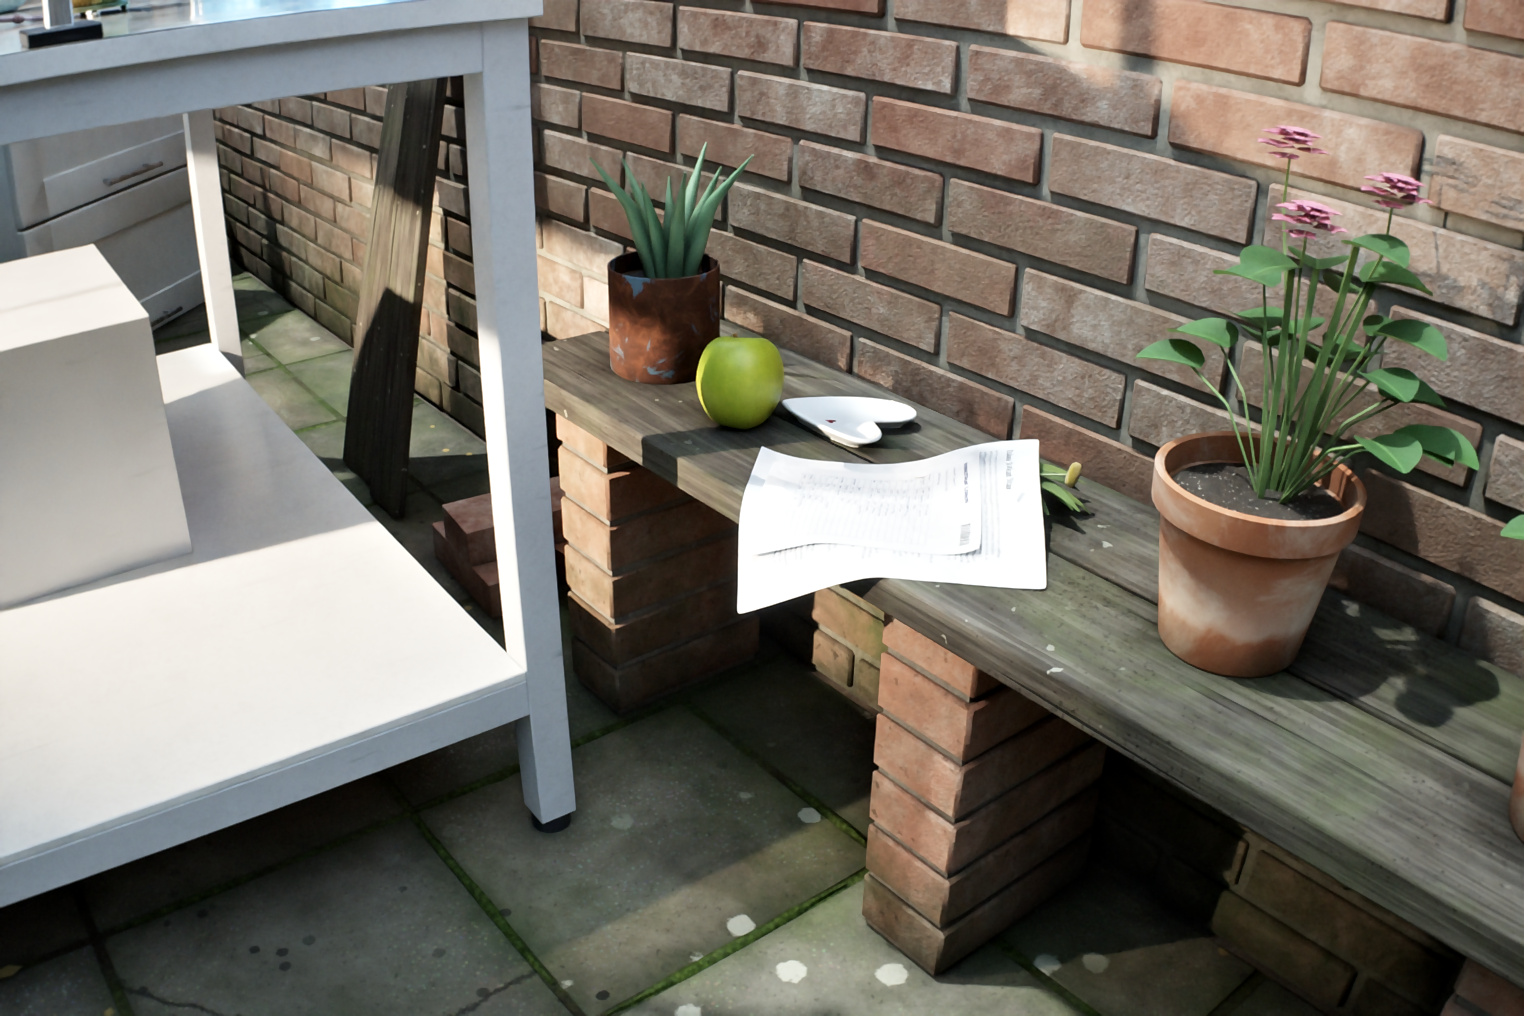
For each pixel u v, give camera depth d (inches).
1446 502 37.90
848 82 54.68
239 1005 45.88
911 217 53.73
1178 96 41.63
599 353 60.67
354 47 38.28
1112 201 45.33
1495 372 35.33
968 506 45.39
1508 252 33.97
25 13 49.50
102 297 57.37
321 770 47.44
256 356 112.26
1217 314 43.33
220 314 86.29
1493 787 31.55
